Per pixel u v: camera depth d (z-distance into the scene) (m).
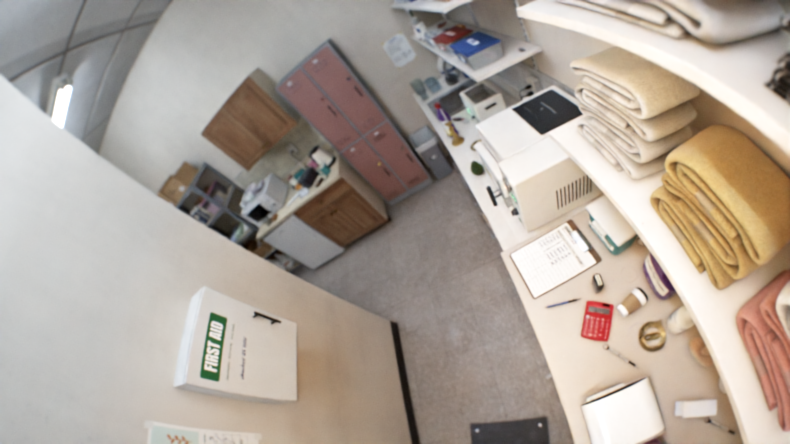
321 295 1.578
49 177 0.381
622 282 0.741
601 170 0.473
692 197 0.251
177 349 0.688
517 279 0.979
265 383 0.817
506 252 1.059
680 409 0.425
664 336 0.575
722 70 0.101
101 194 0.582
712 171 0.207
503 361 1.637
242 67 1.739
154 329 0.640
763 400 0.124
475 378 1.679
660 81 0.255
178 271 0.818
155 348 0.615
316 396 1.149
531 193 0.845
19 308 0.230
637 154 0.375
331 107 1.986
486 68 0.951
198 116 1.939
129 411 0.436
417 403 1.797
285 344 0.995
